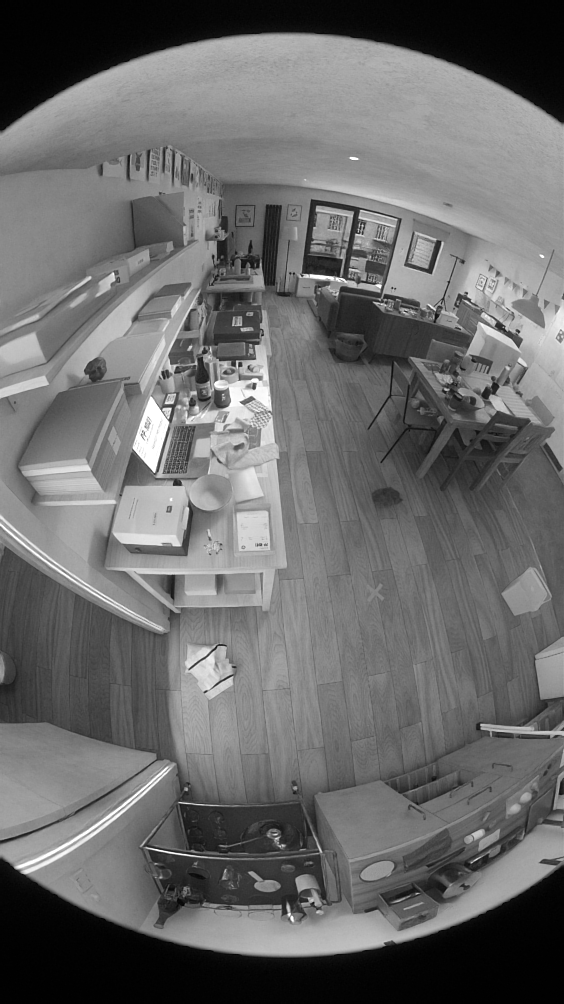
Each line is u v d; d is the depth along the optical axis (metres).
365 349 3.620
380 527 2.109
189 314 1.577
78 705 1.153
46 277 0.416
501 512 2.307
